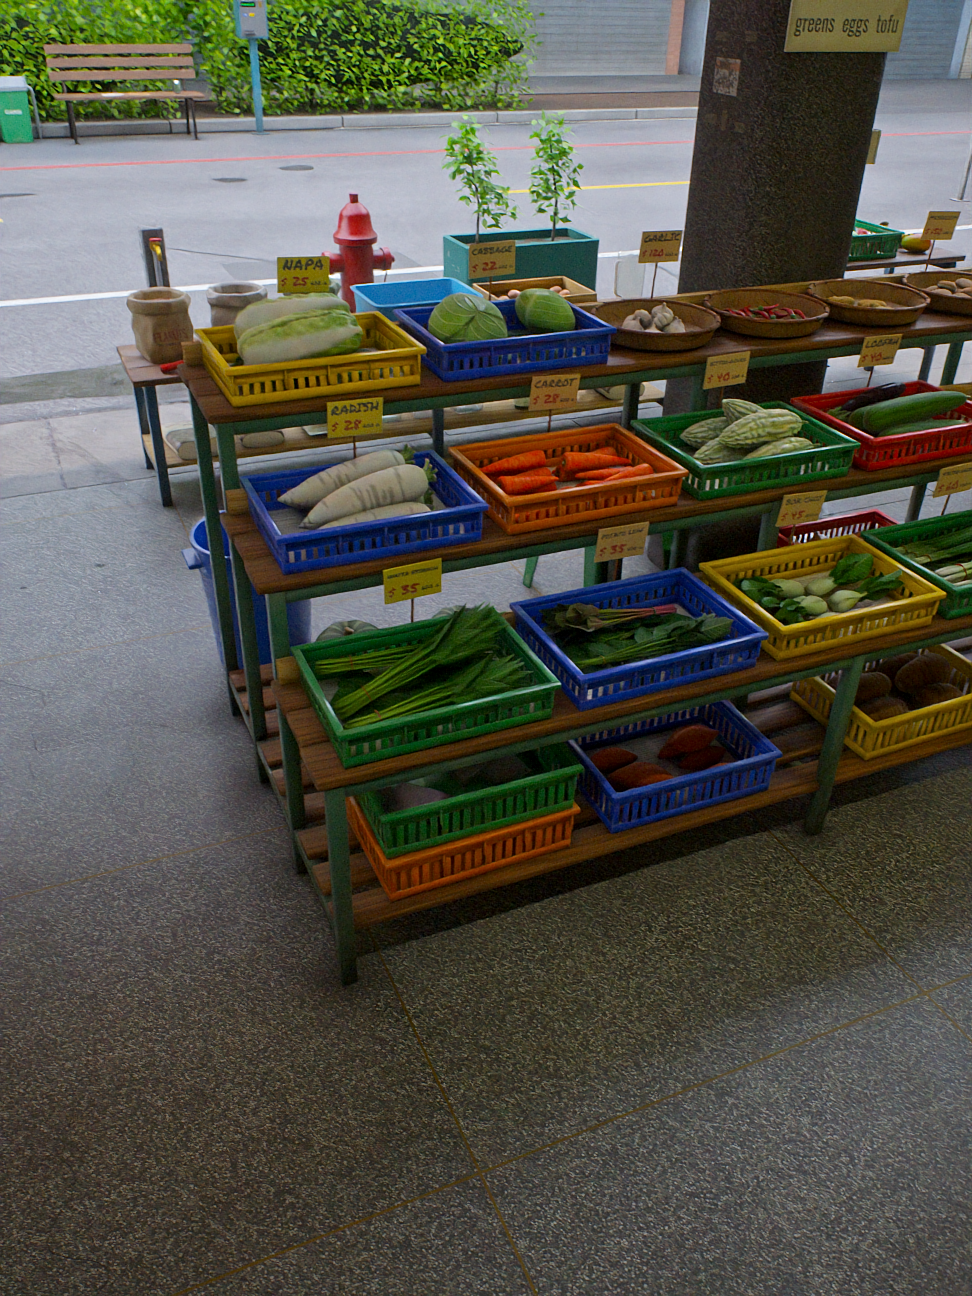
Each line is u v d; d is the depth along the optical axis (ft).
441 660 6.131
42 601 10.453
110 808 7.926
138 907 7.103
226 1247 5.230
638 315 8.040
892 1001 6.583
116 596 10.566
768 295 8.818
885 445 7.654
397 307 12.409
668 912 7.171
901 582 7.182
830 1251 5.276
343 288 16.620
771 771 7.414
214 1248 5.224
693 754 7.607
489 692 6.052
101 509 12.230
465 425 13.520
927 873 7.535
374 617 10.333
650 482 6.927
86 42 38.459
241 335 7.040
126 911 7.071
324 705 5.829
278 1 39.843
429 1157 5.653
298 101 41.689
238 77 40.287
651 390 14.731
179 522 11.989
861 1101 5.990
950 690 8.199
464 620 6.151
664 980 6.685
